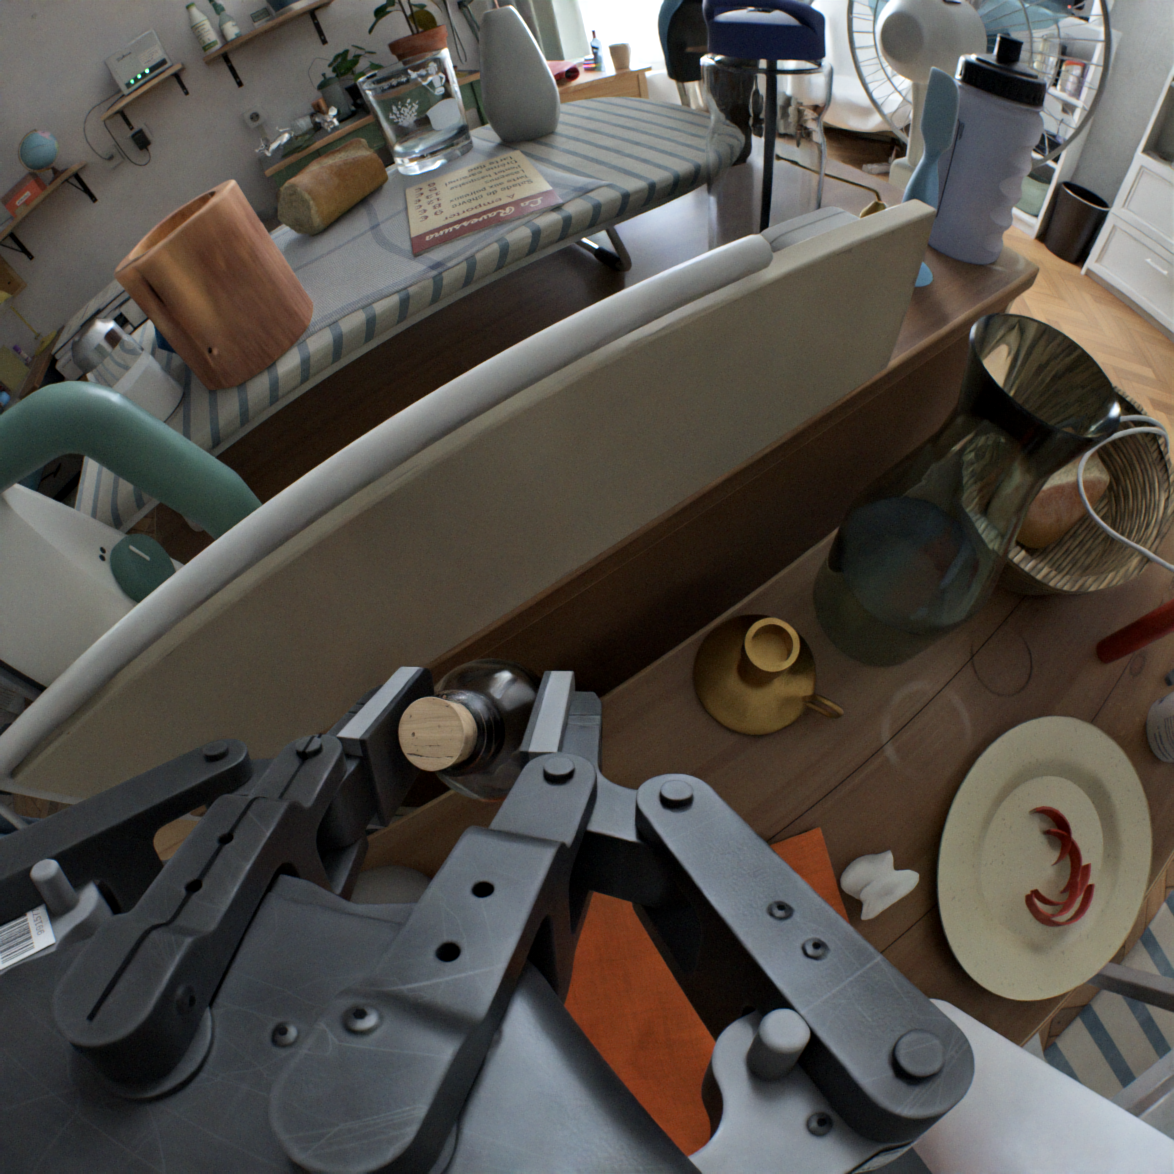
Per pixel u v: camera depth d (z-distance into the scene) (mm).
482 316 376
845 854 257
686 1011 226
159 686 152
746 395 220
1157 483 246
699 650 331
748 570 451
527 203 283
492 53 288
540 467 185
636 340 164
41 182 883
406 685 111
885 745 281
